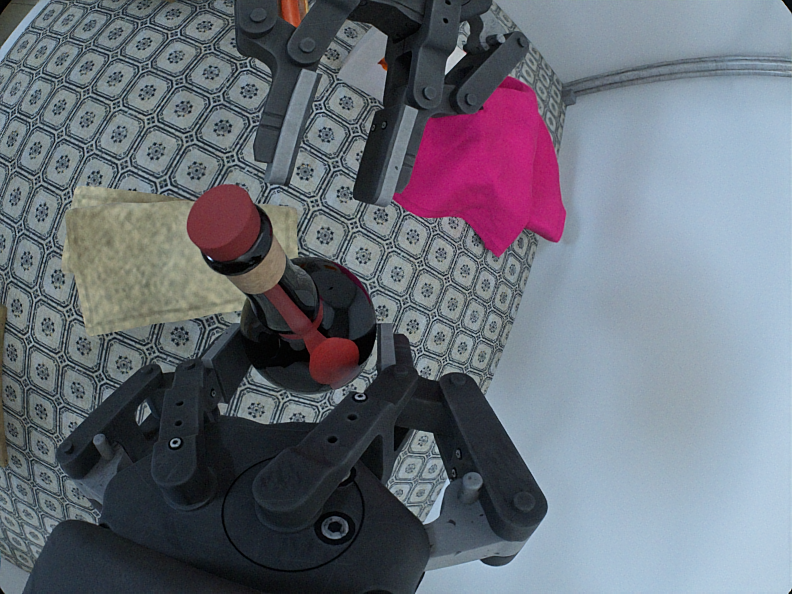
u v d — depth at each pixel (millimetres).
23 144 107
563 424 363
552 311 446
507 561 55
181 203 222
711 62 220
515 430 418
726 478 156
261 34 62
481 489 61
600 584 207
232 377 120
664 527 190
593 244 421
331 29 68
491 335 472
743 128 204
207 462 61
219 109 230
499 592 297
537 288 484
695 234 281
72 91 129
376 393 91
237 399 281
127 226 193
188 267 230
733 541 105
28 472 125
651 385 285
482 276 443
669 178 327
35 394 147
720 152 248
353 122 307
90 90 143
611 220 404
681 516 180
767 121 157
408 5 74
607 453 297
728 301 225
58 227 158
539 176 400
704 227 270
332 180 306
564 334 416
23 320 139
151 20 154
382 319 362
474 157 323
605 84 453
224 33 207
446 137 347
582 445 329
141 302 217
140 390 80
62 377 171
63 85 119
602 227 415
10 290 126
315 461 58
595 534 254
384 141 99
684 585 122
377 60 246
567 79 518
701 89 269
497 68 99
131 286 208
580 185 471
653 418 267
